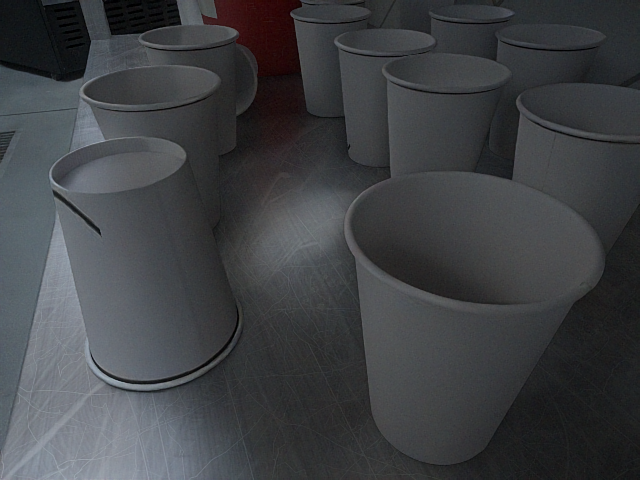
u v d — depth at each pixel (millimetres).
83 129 537
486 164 456
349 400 239
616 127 305
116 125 294
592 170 253
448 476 207
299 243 352
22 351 531
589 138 242
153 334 231
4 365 516
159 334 232
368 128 429
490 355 155
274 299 301
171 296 226
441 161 340
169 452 218
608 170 251
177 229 217
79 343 273
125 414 234
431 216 217
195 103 298
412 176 205
